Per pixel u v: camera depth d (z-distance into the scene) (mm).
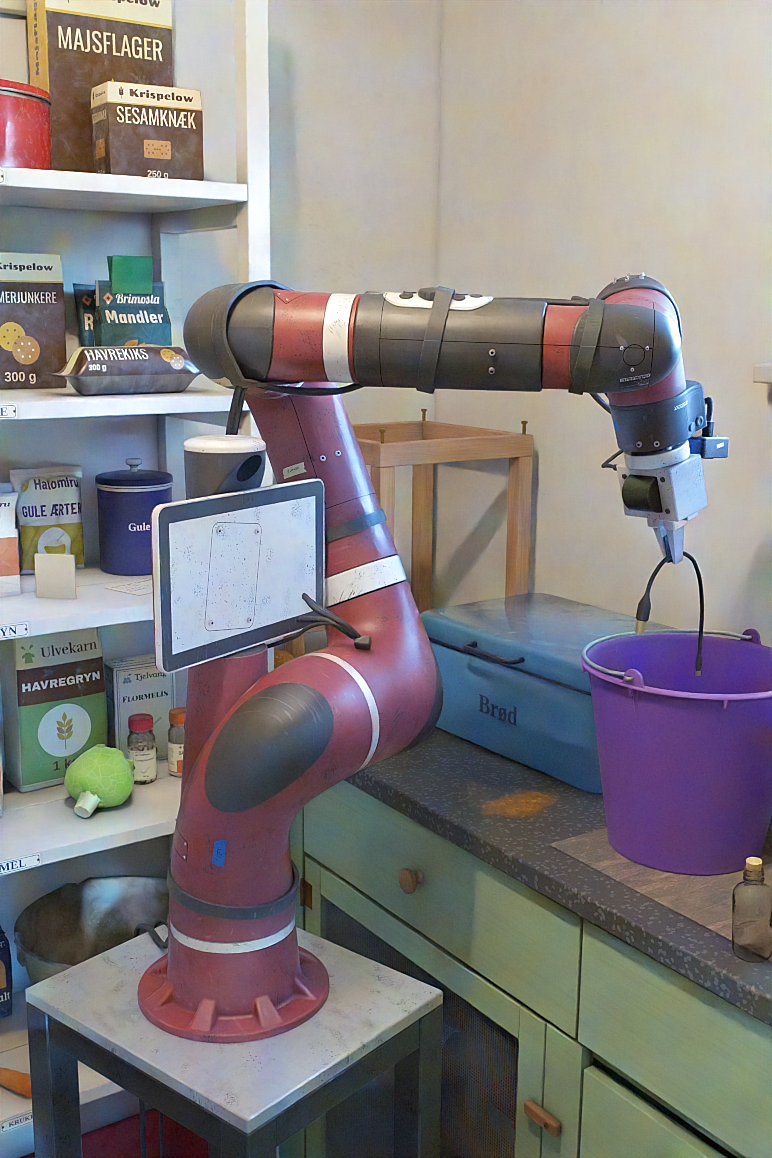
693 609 1854
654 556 1907
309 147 2084
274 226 2074
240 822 1247
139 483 1865
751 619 1766
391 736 1320
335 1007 1358
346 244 2157
